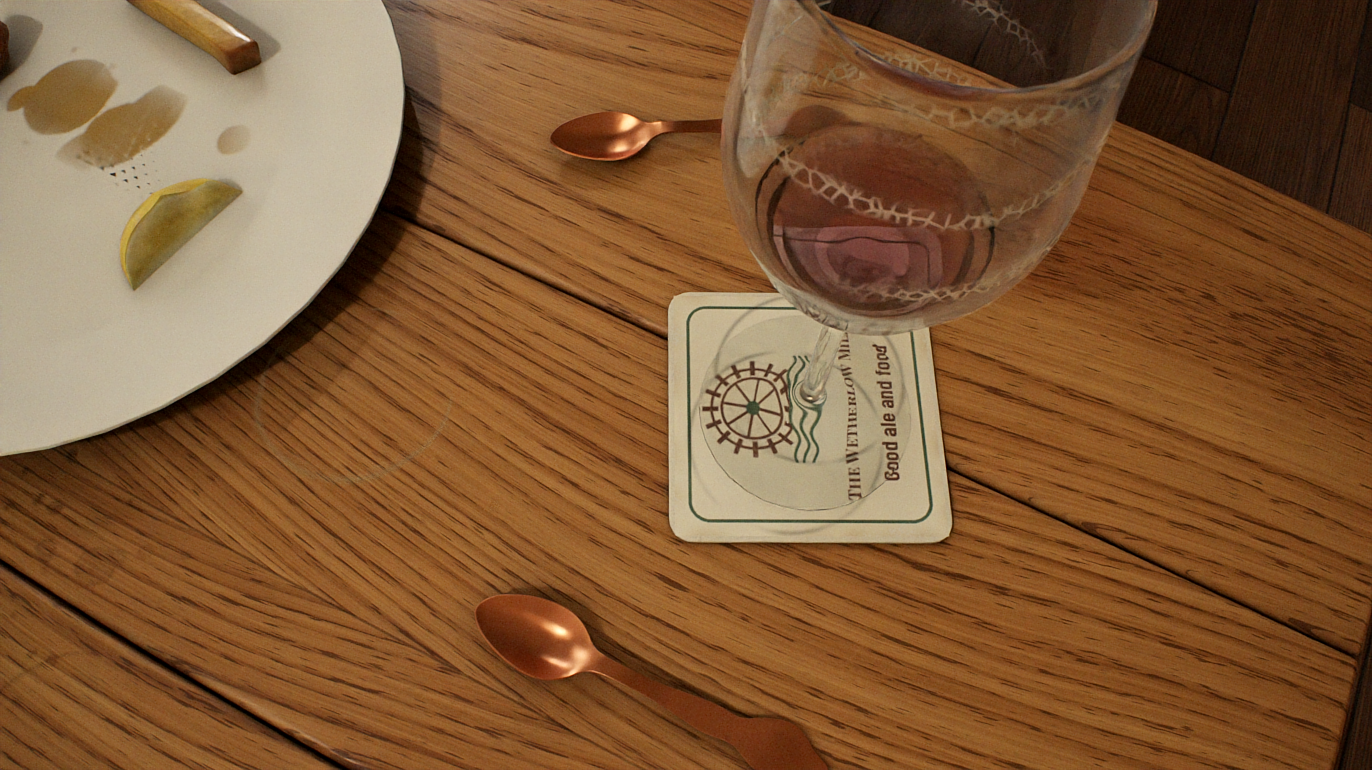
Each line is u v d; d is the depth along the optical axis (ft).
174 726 1.034
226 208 1.265
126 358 1.160
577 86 1.385
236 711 1.048
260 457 1.156
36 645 1.060
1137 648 1.105
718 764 1.042
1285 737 1.070
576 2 1.445
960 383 1.226
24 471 1.138
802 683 1.078
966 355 1.241
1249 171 4.410
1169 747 1.064
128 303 1.207
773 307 1.252
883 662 1.090
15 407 1.123
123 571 1.097
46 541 1.106
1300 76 4.658
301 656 1.069
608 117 1.345
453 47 1.404
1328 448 1.209
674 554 1.128
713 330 1.236
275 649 1.071
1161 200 1.346
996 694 1.080
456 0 1.439
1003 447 1.194
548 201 1.309
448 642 1.081
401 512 1.136
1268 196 1.357
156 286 1.217
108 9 1.392
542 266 1.270
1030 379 1.231
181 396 1.123
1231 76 4.630
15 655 1.054
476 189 1.312
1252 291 1.295
